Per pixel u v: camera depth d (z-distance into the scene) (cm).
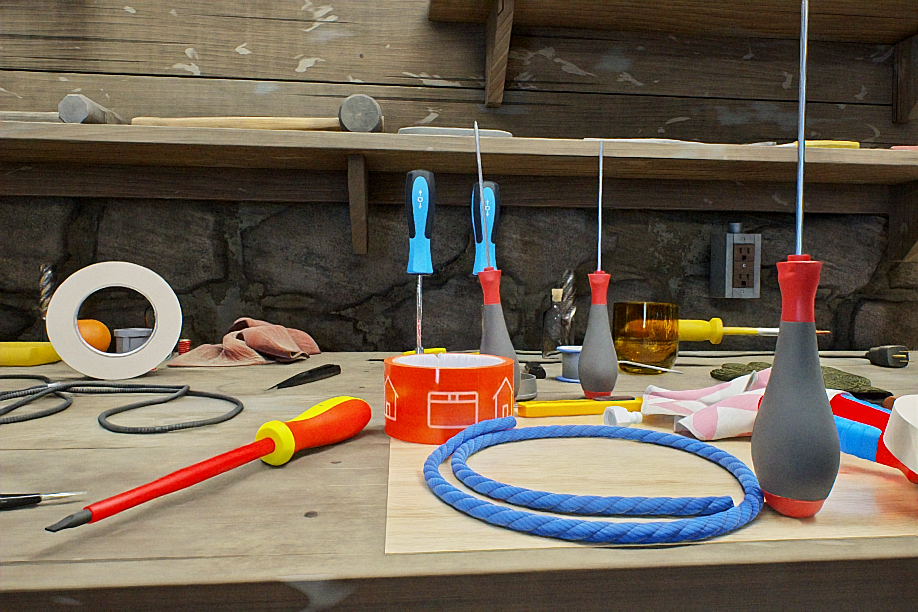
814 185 100.3
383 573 22.6
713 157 82.7
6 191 88.2
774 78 99.1
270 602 22.1
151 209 92.8
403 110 93.4
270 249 95.4
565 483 32.4
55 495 28.9
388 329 98.7
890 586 24.5
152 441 40.3
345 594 22.4
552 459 36.9
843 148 84.6
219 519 27.3
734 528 26.0
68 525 23.8
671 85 97.4
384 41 92.8
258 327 81.2
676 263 103.1
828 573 24.2
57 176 88.8
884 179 96.4
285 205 96.5
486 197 71.3
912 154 85.6
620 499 27.8
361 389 61.3
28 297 93.8
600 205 55.7
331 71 92.2
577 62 95.8
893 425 29.5
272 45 91.2
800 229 27.9
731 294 96.5
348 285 96.4
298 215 95.8
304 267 95.6
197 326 96.1
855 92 100.5
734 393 50.5
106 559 23.2
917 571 24.6
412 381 40.3
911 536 26.0
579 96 96.0
